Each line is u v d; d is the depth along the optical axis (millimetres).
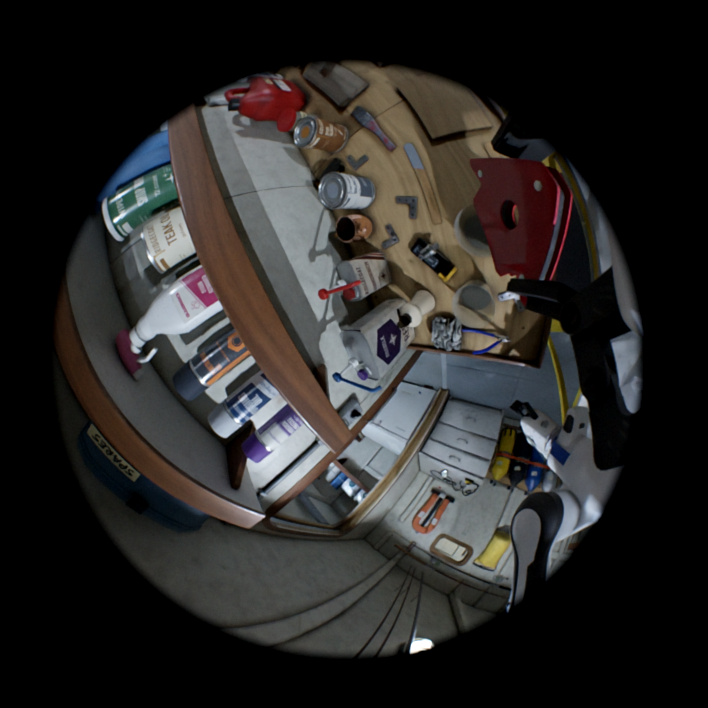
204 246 129
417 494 1388
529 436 198
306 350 487
